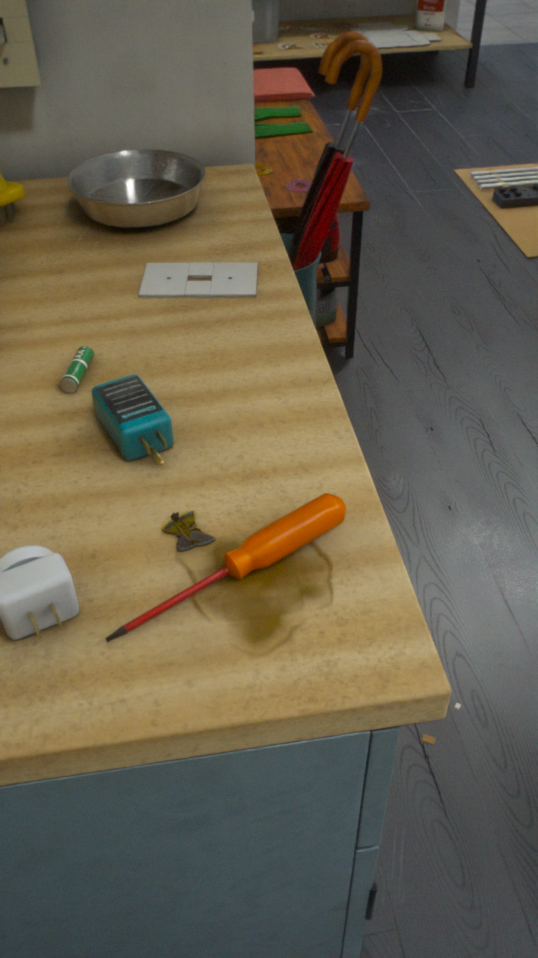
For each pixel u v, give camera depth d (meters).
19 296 0.782
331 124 3.700
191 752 0.452
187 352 0.707
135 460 0.601
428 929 1.195
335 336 2.256
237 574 0.501
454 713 1.460
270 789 0.495
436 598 1.655
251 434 0.622
